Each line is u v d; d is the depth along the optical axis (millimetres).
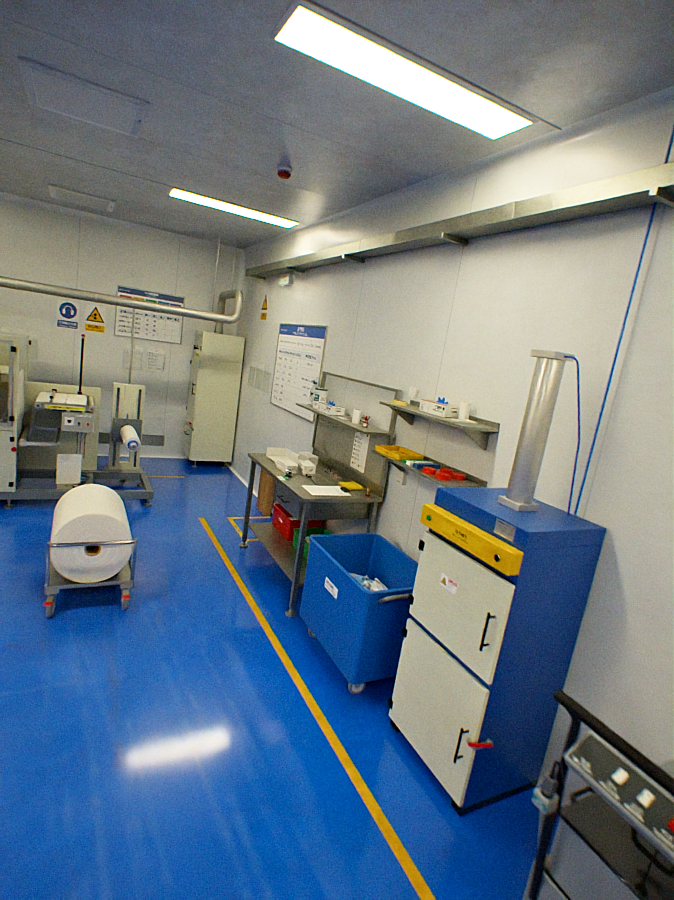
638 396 1970
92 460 5345
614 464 2045
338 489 3530
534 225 2414
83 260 5963
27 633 2796
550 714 2179
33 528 4119
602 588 2068
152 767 2074
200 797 1974
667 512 1856
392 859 1845
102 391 6402
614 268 2081
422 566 2316
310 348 4728
